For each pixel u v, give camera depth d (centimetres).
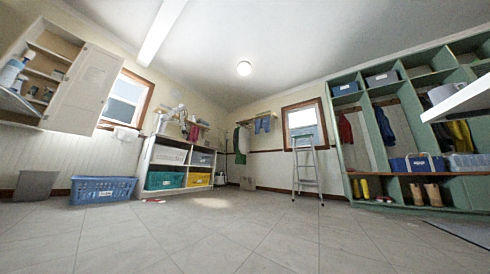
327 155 192.7
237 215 102.8
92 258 41.7
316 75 219.8
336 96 181.4
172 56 192.3
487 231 62.2
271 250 57.4
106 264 40.2
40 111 102.8
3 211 60.9
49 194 98.0
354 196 139.8
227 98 307.4
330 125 200.8
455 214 87.9
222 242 62.5
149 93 195.6
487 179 79.0
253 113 316.1
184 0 110.5
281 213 111.7
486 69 94.8
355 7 120.3
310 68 205.5
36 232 49.3
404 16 121.1
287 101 263.3
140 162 163.4
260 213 110.0
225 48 177.6
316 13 129.7
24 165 91.8
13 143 87.7
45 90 103.9
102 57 133.5
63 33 112.9
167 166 207.5
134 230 66.6
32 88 95.7
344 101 185.5
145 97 196.8
